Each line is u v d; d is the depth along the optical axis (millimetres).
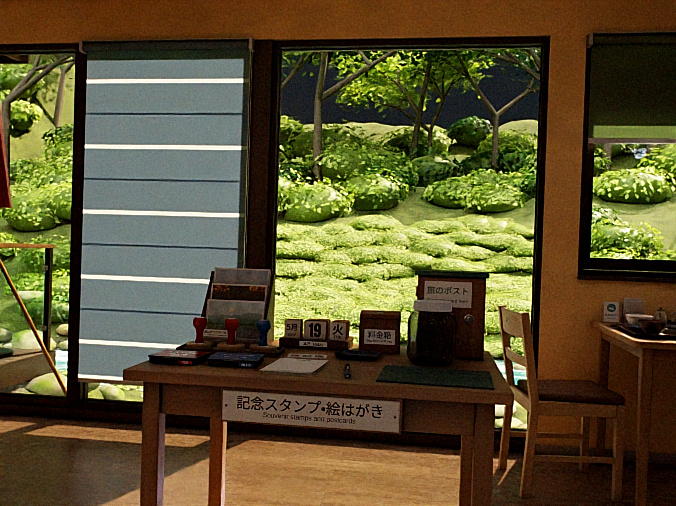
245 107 3715
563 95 3453
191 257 3767
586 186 3500
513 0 3486
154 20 3781
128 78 3816
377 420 1230
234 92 3724
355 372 1349
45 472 2979
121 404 3859
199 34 3743
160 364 1368
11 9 3912
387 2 3584
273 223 3718
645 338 2735
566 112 3452
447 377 1307
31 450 3282
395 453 3423
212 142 3744
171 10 3766
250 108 3703
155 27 3781
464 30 3525
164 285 3793
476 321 1546
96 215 3851
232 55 3723
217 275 1747
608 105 3422
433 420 1250
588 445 3218
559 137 3459
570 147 3451
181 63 3768
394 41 3600
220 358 1368
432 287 1563
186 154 3768
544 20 3463
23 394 4001
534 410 2844
